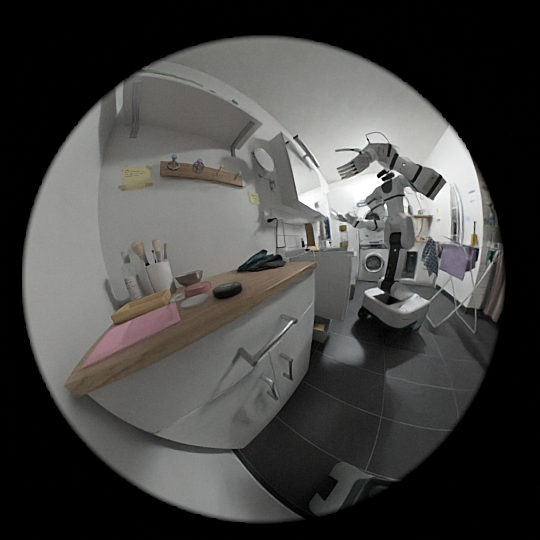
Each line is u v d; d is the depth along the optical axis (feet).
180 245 1.099
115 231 0.542
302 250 1.757
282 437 0.884
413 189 0.733
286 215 2.584
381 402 0.820
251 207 1.795
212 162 1.131
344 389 1.426
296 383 1.512
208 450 0.382
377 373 1.386
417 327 1.483
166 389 0.266
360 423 0.696
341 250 1.853
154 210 0.805
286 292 0.854
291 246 2.840
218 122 0.709
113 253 0.562
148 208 0.751
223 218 1.457
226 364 0.500
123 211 0.558
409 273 4.192
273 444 0.783
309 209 2.963
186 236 1.135
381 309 2.091
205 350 0.417
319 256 2.106
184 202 1.031
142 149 0.437
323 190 5.593
